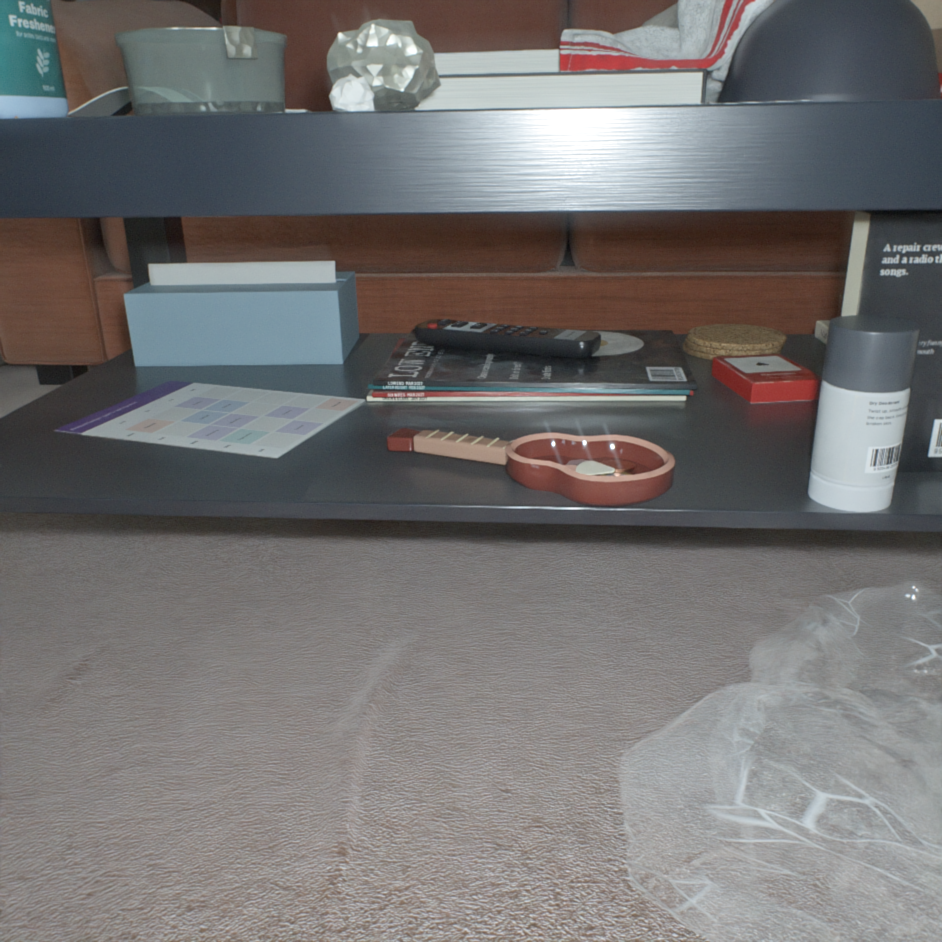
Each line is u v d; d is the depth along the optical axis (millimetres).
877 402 523
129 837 595
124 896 549
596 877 557
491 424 720
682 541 999
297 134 446
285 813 613
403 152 444
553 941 514
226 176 456
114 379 870
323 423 726
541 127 434
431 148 442
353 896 546
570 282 1449
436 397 781
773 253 1411
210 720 711
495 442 623
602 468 590
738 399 772
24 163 463
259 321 897
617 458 623
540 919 528
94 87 1398
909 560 946
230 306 892
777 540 997
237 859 575
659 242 1416
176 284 935
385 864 569
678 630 825
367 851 580
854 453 537
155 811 617
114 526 1062
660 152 434
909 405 591
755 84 605
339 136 444
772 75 595
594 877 557
